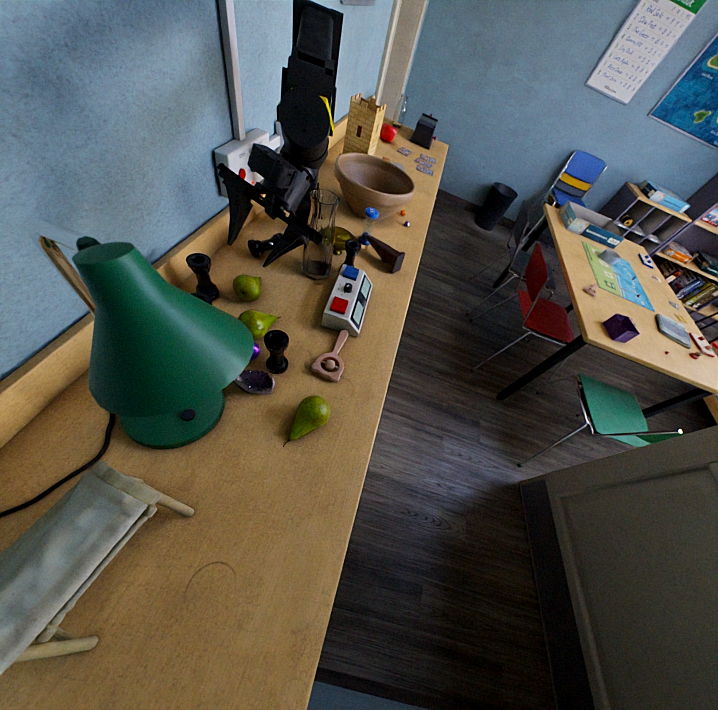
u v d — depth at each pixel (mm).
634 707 887
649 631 901
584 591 1125
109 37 366
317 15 459
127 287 173
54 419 431
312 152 362
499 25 2349
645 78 2380
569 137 2782
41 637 267
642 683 884
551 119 2713
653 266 1985
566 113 2658
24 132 322
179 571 377
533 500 1471
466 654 1123
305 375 593
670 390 2563
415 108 2877
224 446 476
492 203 3111
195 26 473
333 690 873
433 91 2749
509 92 2637
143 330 183
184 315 199
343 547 444
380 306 774
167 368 192
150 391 191
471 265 2805
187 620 355
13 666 302
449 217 3266
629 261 1952
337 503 476
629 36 2236
